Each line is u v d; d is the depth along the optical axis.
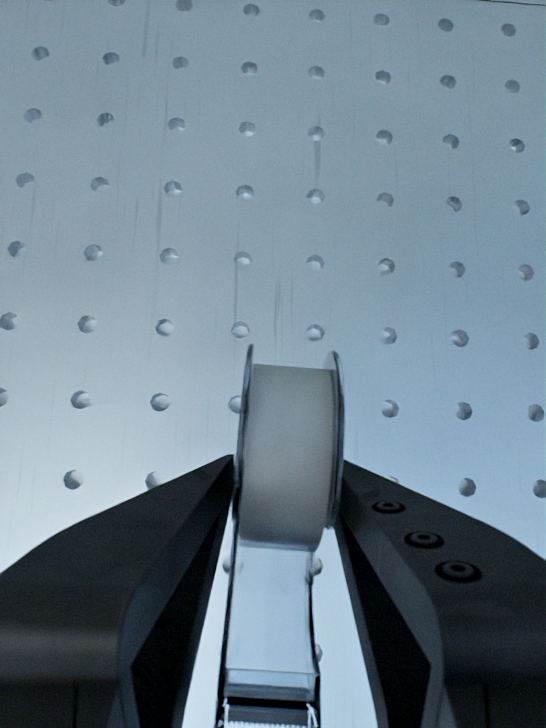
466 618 0.067
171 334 0.374
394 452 0.369
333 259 0.393
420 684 0.096
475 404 0.380
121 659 0.067
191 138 0.403
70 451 0.355
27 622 0.067
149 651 0.101
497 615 0.067
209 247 0.388
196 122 0.406
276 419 0.115
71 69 0.407
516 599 0.068
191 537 0.100
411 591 0.076
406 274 0.395
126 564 0.077
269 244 0.392
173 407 0.365
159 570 0.081
